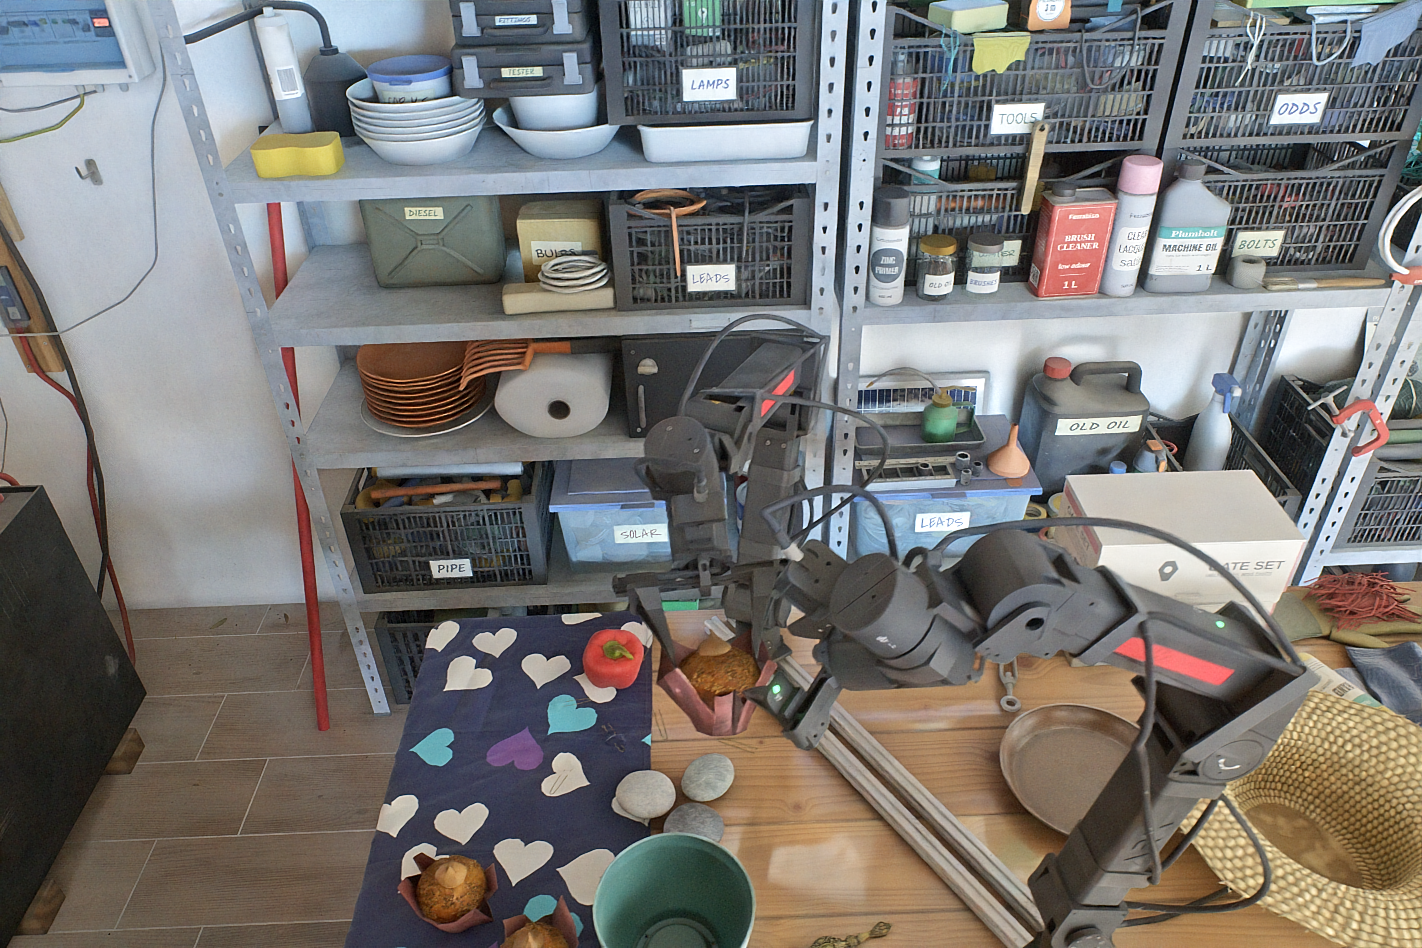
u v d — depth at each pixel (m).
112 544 2.541
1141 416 2.173
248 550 2.565
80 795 2.073
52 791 1.985
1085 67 1.623
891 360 2.298
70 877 2.029
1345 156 1.883
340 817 2.127
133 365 2.250
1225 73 1.643
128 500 2.464
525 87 1.540
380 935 1.103
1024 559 0.697
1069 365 2.170
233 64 1.890
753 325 1.792
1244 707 0.778
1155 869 0.874
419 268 1.861
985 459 2.113
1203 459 2.299
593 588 2.153
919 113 1.891
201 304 2.169
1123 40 1.612
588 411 1.914
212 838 2.094
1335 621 1.422
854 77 1.571
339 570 2.090
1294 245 1.820
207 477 2.431
